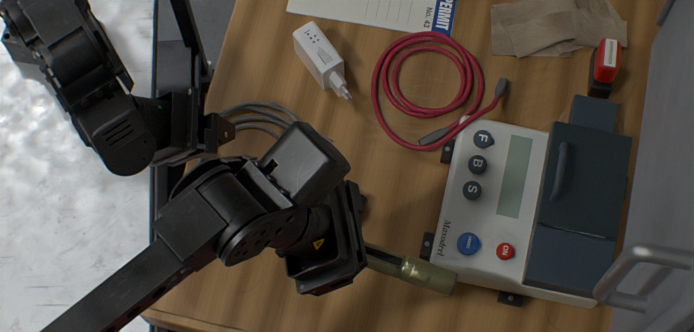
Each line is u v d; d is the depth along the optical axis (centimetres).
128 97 119.0
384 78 142.1
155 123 119.4
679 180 77.8
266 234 96.3
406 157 139.2
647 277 82.0
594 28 143.4
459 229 130.6
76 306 89.3
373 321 132.3
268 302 133.2
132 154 113.2
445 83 142.5
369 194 137.6
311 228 104.7
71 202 147.7
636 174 97.3
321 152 97.5
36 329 141.9
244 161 100.9
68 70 111.5
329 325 132.2
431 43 144.5
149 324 142.0
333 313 132.7
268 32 145.4
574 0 145.5
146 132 112.8
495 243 129.9
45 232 146.4
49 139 150.9
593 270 125.7
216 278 134.3
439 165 138.8
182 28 200.0
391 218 136.6
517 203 131.5
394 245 135.4
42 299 143.2
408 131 140.4
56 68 110.8
